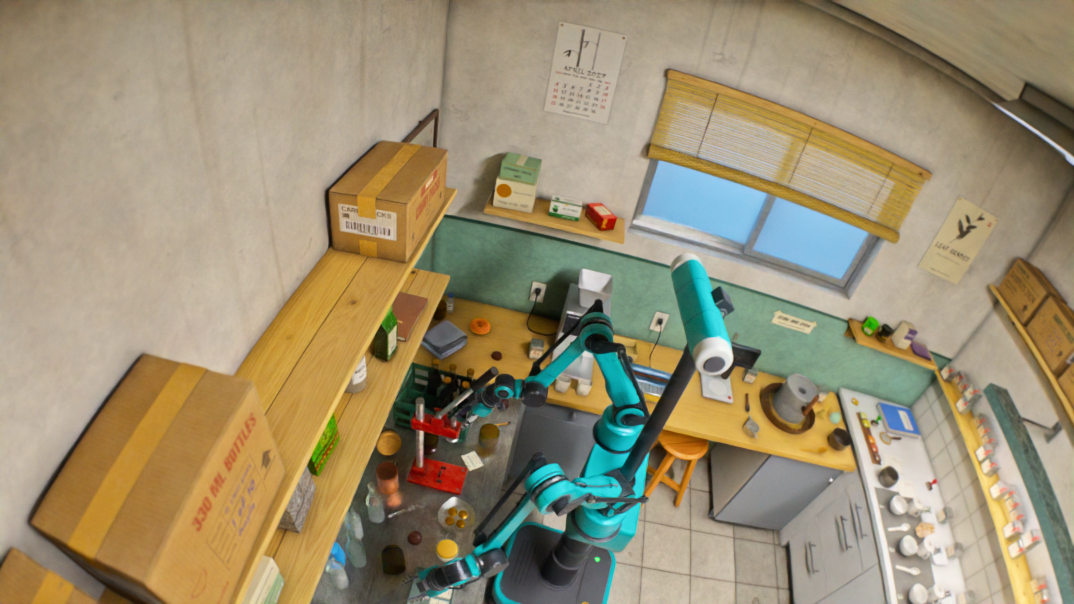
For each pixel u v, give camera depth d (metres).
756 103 1.653
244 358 1.031
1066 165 1.274
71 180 0.468
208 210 0.777
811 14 1.363
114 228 0.571
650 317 2.554
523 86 1.861
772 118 1.683
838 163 1.807
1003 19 0.268
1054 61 0.269
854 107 1.555
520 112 1.945
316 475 1.255
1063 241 1.405
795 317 2.333
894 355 2.120
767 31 1.466
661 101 1.782
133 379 0.650
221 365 0.945
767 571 2.714
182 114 0.630
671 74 1.666
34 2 0.307
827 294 2.193
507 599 2.265
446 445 2.050
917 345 2.161
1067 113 0.441
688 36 1.569
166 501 0.537
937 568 1.793
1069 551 1.005
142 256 0.646
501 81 1.862
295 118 0.959
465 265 2.568
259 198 0.927
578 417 2.434
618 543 1.632
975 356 2.023
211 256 0.825
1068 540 1.037
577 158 2.043
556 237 2.345
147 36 0.496
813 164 1.761
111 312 0.608
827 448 2.304
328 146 1.149
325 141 1.125
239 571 0.716
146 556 0.486
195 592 0.583
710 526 2.902
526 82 1.846
